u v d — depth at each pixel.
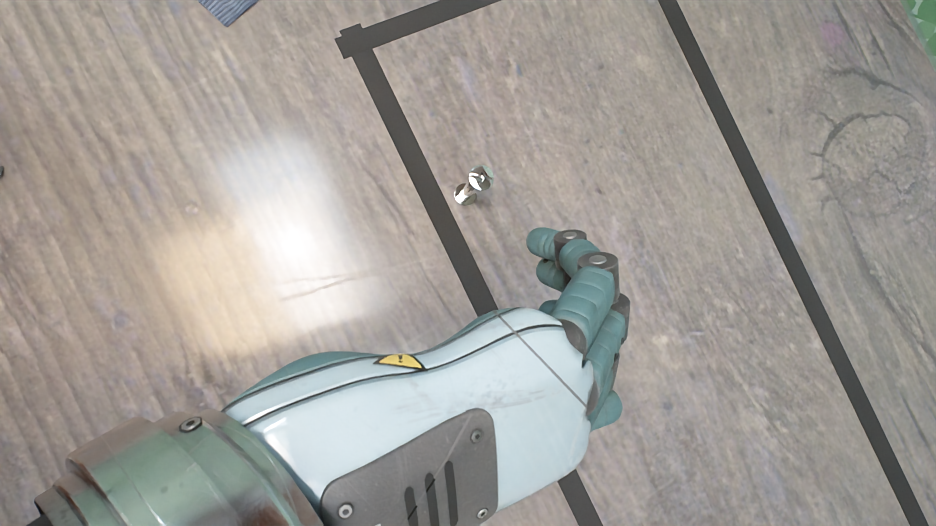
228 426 0.102
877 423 0.429
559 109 0.403
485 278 0.379
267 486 0.092
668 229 0.410
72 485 0.089
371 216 0.368
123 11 0.350
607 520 0.378
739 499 0.400
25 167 0.330
